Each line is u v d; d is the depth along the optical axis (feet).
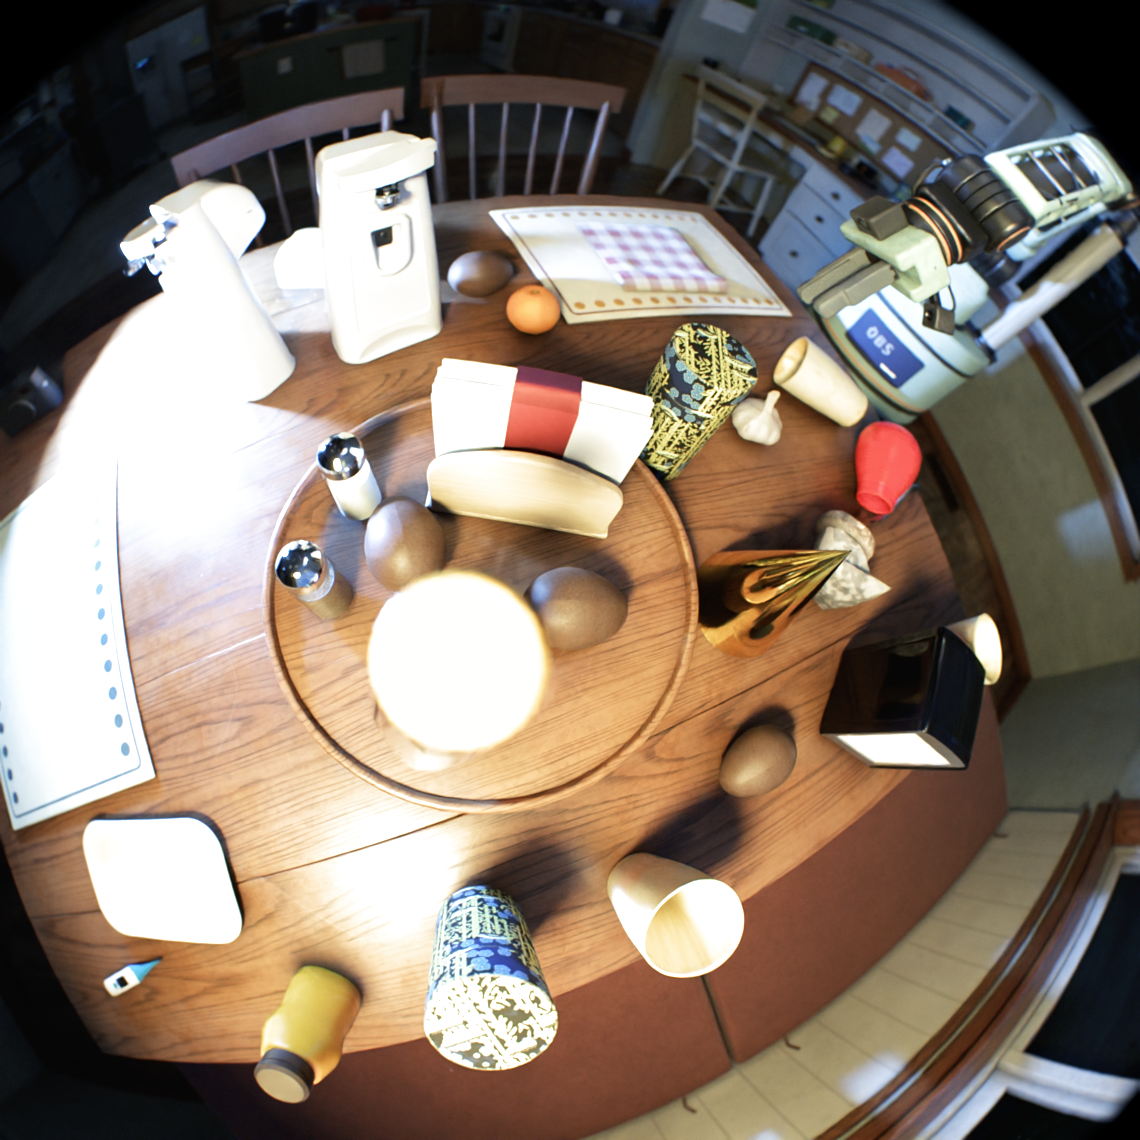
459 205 1.673
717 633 1.370
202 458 1.257
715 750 1.348
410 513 1.014
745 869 1.291
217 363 1.177
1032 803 2.665
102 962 0.847
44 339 3.481
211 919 0.987
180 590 1.174
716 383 1.001
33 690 0.977
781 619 1.215
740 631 1.312
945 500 5.291
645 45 3.506
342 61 3.276
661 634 1.246
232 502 1.250
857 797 1.402
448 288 1.533
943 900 2.472
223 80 3.952
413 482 1.217
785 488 1.584
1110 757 2.065
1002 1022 1.026
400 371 1.424
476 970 0.700
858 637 1.520
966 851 2.592
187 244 0.661
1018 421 3.850
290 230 2.048
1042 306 1.058
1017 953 1.443
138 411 1.240
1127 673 2.644
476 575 0.386
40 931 0.782
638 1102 1.895
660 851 1.264
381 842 1.155
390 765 1.075
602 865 1.232
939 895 2.477
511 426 0.894
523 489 1.044
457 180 5.069
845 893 2.357
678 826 1.287
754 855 1.304
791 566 1.102
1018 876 2.022
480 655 0.371
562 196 1.799
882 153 3.102
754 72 3.328
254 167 4.745
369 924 1.097
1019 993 1.096
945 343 1.593
